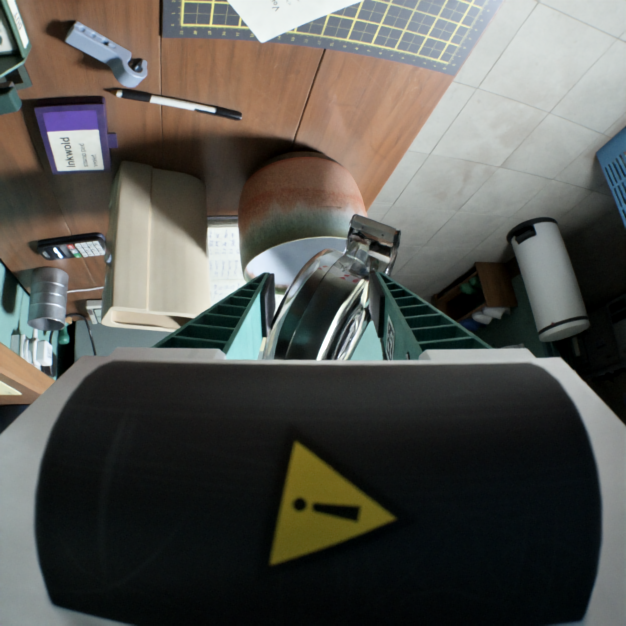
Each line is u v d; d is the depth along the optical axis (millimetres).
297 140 475
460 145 1582
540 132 1480
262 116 431
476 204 2044
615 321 4037
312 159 464
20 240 581
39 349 705
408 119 451
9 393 388
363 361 73
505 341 2881
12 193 473
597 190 1910
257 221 454
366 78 388
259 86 389
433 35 329
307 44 339
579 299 2070
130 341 1018
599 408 53
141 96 367
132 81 323
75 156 420
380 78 389
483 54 1109
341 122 452
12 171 434
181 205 486
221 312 138
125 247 429
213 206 588
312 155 472
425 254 2585
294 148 489
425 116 446
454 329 114
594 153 1592
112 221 447
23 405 458
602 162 1551
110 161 444
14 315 718
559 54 1069
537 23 963
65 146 401
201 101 398
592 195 1963
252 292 153
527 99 1298
